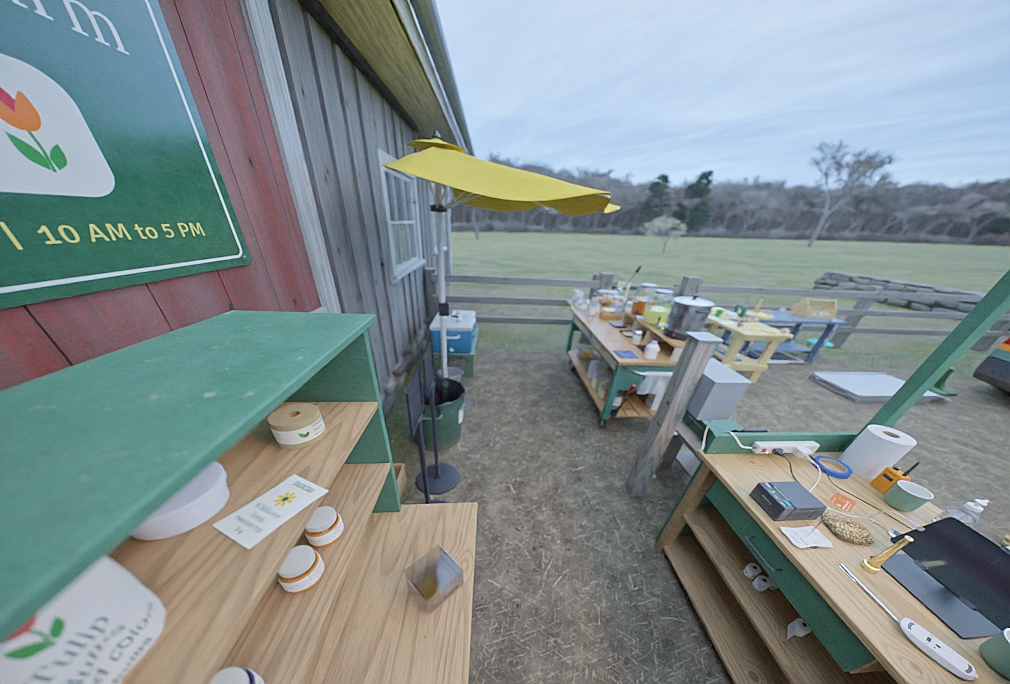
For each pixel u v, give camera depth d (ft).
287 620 1.774
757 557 3.360
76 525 0.686
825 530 3.205
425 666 2.227
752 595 3.691
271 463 1.868
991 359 11.288
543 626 4.323
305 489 1.697
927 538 2.814
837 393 11.417
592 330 8.918
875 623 2.447
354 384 2.438
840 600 2.589
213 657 1.056
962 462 8.138
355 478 2.747
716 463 4.048
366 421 2.318
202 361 1.427
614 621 4.424
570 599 4.653
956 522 2.768
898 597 2.636
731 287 13.668
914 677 2.154
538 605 4.557
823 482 3.838
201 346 1.576
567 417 9.039
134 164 2.178
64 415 1.025
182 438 0.956
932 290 25.758
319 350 1.610
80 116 1.886
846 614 2.498
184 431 0.986
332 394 2.472
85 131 1.911
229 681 1.368
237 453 1.928
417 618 2.490
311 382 2.397
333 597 1.894
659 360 7.140
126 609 0.990
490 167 4.871
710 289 13.640
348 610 2.514
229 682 1.365
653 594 4.780
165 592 1.223
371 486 2.676
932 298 14.804
